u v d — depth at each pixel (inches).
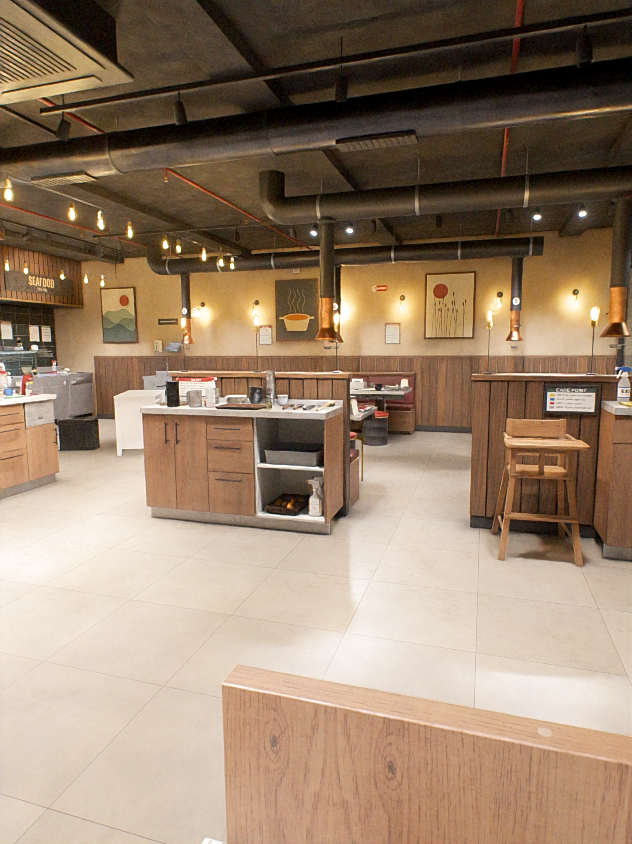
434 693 82.33
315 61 122.03
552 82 114.28
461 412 330.22
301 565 131.04
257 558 135.56
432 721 15.73
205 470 159.19
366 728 16.24
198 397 159.86
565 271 303.23
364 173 200.80
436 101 121.39
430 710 16.21
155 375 386.53
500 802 15.29
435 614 106.64
